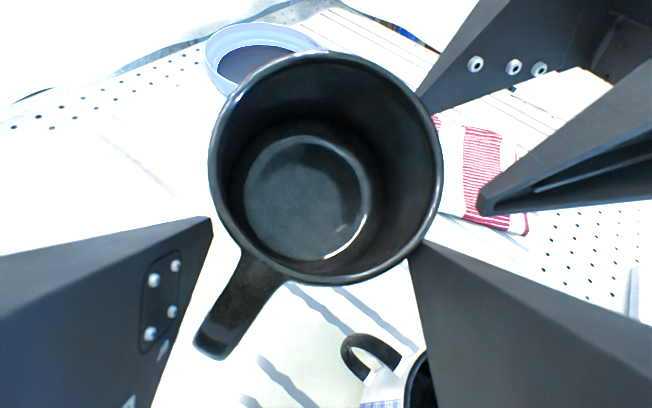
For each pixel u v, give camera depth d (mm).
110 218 287
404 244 108
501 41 132
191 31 484
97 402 55
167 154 356
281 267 100
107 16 380
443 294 92
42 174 297
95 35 377
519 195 113
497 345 66
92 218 290
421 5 597
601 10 132
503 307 65
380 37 603
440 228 363
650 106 79
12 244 265
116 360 60
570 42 140
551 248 376
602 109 87
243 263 99
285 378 250
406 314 298
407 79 534
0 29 320
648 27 122
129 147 353
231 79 447
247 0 536
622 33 132
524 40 134
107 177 302
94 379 54
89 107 377
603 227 412
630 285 365
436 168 112
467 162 419
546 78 546
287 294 289
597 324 53
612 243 398
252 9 557
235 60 474
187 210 320
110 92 398
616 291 356
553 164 93
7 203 284
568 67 150
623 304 348
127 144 355
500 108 532
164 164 348
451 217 376
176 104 404
